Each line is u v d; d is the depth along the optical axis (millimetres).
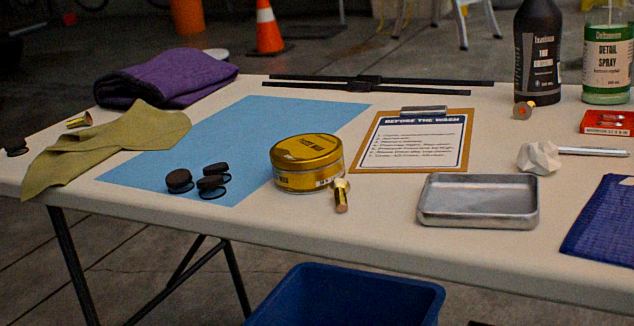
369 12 5644
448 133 1009
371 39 4731
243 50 4953
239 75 1506
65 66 5284
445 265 718
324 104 1231
